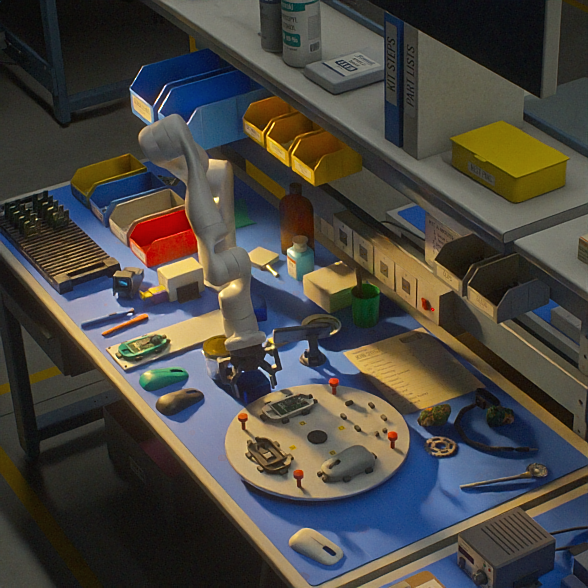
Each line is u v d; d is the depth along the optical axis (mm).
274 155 3849
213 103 3945
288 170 4160
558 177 2928
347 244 3900
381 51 3502
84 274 3972
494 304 3183
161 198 4251
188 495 4446
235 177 4446
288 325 3802
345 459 3260
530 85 901
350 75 3332
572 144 3070
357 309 3752
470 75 3025
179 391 3559
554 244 2776
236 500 3260
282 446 3355
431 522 3179
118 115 6776
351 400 3469
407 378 3597
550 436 3400
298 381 3606
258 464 3307
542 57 883
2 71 7208
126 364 3675
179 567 4360
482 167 2946
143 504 4593
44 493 4652
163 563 4377
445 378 3592
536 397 4312
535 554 2985
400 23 2963
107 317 3840
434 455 3360
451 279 3295
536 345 3398
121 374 3656
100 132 6645
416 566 3075
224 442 3425
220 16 3705
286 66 3453
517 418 3458
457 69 3001
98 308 3897
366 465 3267
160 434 3468
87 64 7238
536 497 3235
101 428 4909
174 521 4469
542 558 3003
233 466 3307
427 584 3023
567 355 3750
